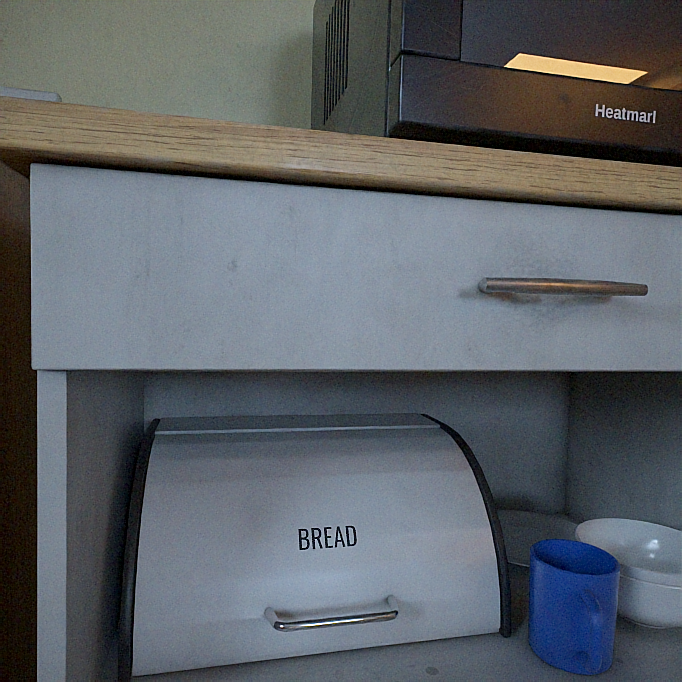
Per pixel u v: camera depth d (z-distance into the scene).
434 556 0.564
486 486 0.614
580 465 0.891
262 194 0.366
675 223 0.442
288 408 0.810
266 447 0.625
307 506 0.563
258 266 0.368
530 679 0.504
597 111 0.417
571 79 0.411
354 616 0.496
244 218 0.364
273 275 0.371
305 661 0.520
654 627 0.593
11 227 0.580
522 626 0.589
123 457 0.594
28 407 0.640
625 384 0.796
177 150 0.337
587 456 0.874
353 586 0.537
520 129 0.404
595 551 0.563
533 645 0.540
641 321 0.441
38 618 0.369
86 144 0.325
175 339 0.359
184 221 0.356
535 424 0.907
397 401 0.849
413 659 0.528
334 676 0.500
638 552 0.682
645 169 0.414
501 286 0.372
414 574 0.553
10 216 0.577
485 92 0.396
